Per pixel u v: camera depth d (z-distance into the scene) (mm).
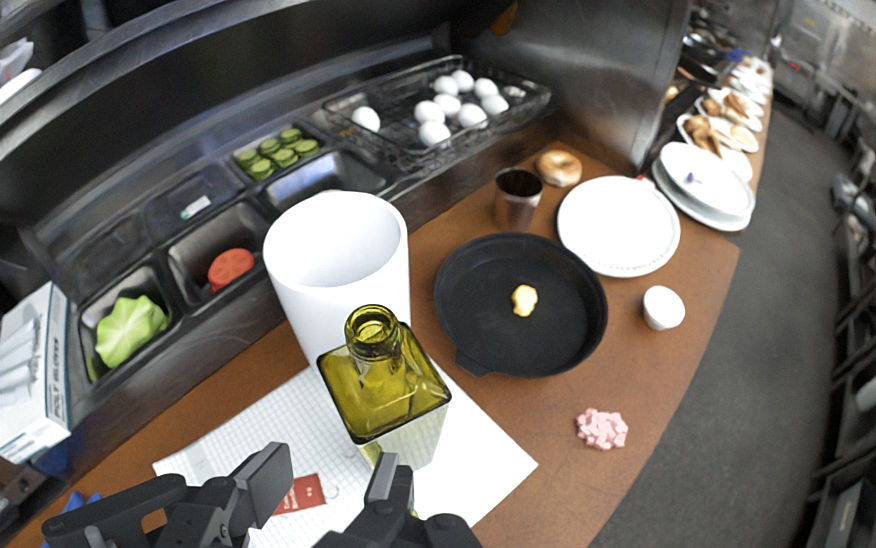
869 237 1492
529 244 566
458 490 372
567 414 427
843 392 1200
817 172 2708
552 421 422
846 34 2673
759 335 1476
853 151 3559
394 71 820
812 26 2868
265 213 517
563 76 704
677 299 496
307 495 359
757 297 1629
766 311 1568
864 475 658
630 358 473
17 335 291
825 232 2042
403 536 93
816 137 3451
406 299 402
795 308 1574
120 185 499
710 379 1350
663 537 966
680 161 740
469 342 489
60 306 379
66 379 328
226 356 456
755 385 1308
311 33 470
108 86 250
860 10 2163
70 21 220
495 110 664
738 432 1181
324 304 322
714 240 626
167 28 243
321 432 410
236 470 120
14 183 233
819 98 3775
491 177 703
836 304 1580
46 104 184
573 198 649
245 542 97
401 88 840
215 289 491
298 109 703
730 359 1404
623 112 655
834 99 3528
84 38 260
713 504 1010
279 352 476
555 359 472
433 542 84
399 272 354
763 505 958
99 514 65
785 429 1149
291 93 668
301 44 496
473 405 437
